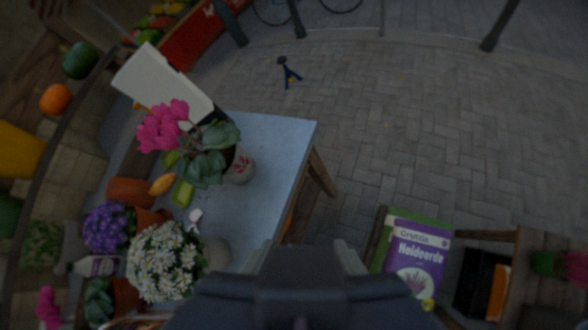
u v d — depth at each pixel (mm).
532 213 706
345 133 1320
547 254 300
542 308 261
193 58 2637
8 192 178
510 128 910
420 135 1133
